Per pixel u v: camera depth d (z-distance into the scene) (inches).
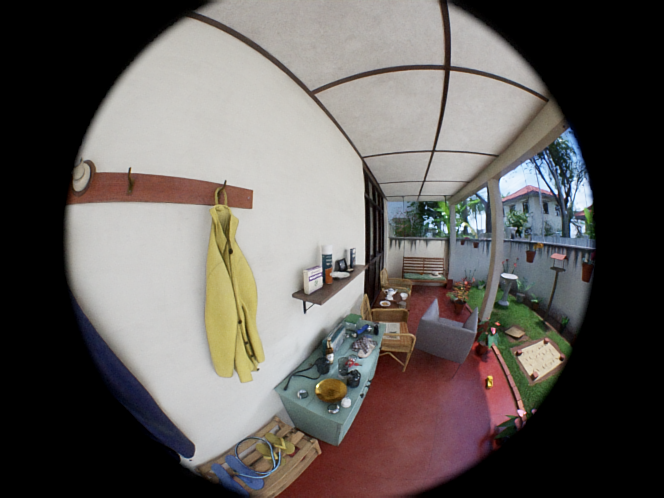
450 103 22.44
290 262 28.42
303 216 31.80
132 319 4.38
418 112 31.83
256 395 16.66
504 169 33.12
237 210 18.19
